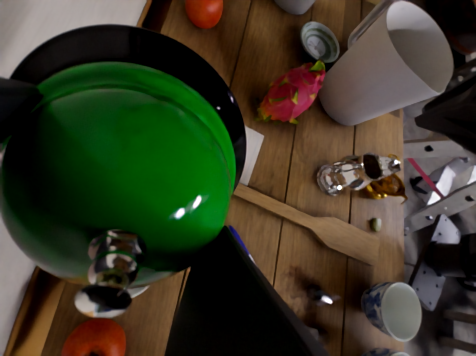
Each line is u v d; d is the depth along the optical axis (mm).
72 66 60
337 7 611
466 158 1429
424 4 2491
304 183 458
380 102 426
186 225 52
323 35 550
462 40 2183
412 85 374
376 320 392
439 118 233
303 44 507
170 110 52
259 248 399
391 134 571
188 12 428
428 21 418
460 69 2035
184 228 52
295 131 480
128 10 353
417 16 419
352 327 423
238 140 84
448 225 551
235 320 53
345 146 514
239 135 84
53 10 184
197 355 54
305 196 452
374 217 496
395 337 377
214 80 75
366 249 458
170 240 52
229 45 472
